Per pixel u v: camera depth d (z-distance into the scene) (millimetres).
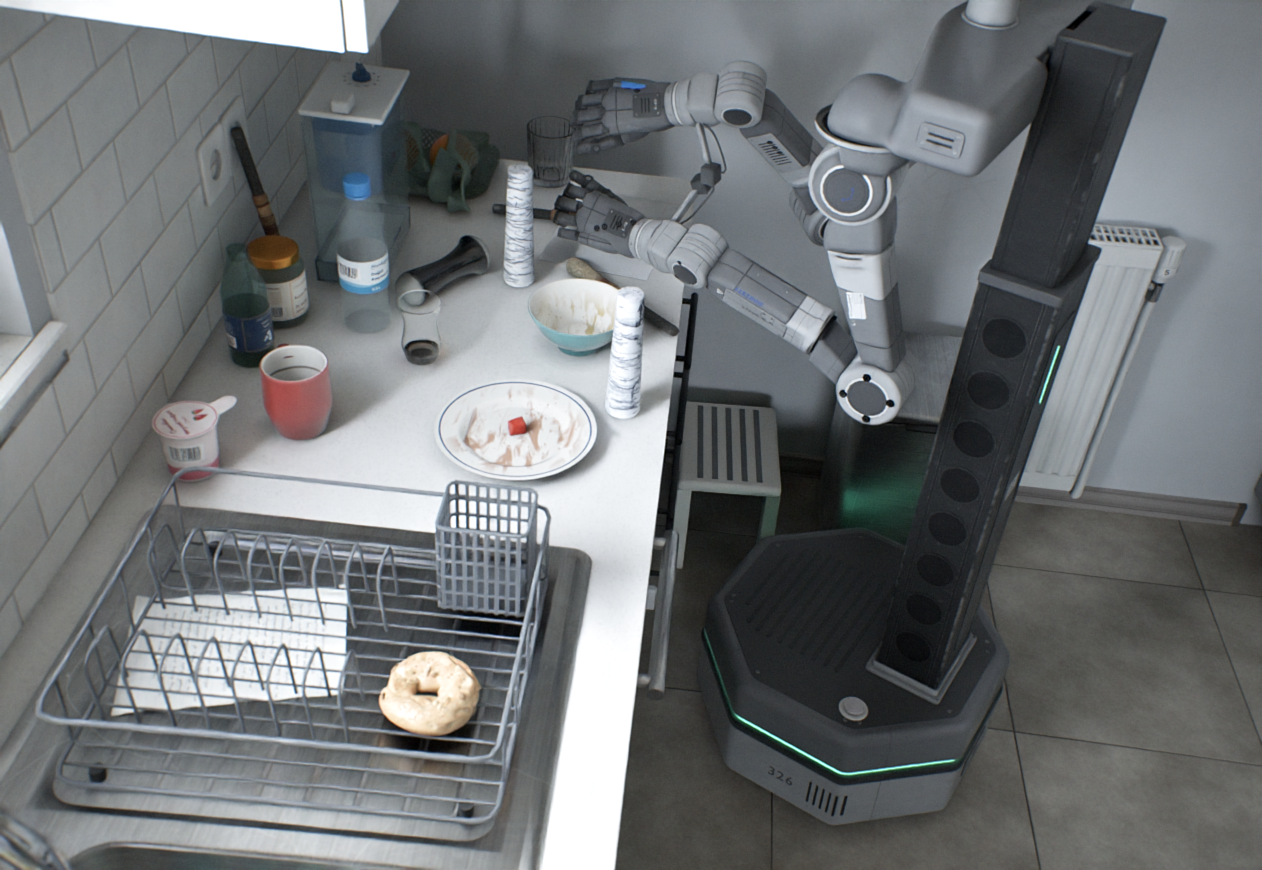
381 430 1622
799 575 2408
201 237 1688
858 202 1591
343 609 1388
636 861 2211
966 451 1916
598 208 1868
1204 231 2574
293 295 1747
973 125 1459
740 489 2625
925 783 2234
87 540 1442
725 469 2660
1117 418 2859
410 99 2537
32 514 1336
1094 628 2716
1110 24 1599
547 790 1225
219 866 1171
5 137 1224
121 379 1500
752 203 2610
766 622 2312
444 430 1601
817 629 2306
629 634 1388
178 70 1572
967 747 2245
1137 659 2659
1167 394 2811
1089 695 2574
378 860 1161
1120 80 1557
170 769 1228
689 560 2777
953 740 2175
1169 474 2940
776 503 2648
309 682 1311
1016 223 1712
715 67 2445
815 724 2152
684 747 2398
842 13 2366
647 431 1659
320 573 1431
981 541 1988
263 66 1855
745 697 2207
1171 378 2785
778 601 2352
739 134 2522
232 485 1525
